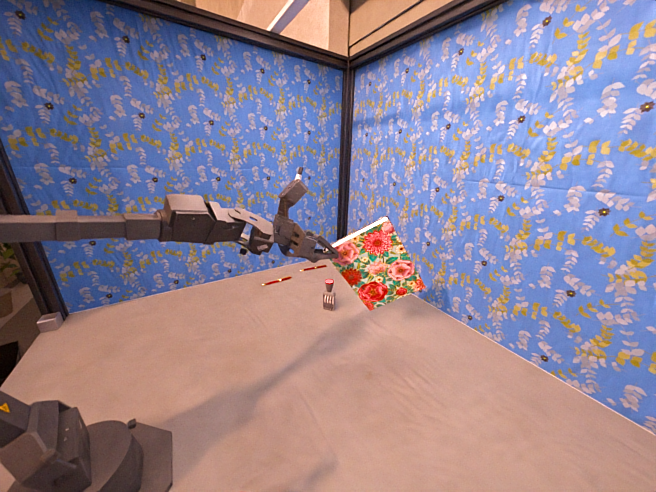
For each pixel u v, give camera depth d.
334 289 0.947
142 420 0.459
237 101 0.836
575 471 0.405
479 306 0.716
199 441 0.428
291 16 0.711
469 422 0.476
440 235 0.790
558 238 0.541
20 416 0.272
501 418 0.486
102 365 0.574
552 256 0.554
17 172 0.613
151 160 0.753
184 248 0.876
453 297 0.784
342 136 1.091
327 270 1.107
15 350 1.411
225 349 0.634
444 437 0.448
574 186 0.506
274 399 0.508
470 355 0.643
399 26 1.029
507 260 0.634
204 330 0.700
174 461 0.399
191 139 0.795
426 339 0.696
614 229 0.468
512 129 0.582
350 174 1.144
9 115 0.581
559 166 0.521
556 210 0.536
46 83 0.598
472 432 0.458
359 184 1.099
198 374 0.559
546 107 0.524
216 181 0.872
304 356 0.621
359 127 1.041
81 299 0.756
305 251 0.393
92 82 0.639
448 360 0.624
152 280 0.849
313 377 0.562
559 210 0.532
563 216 0.528
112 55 0.645
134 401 0.493
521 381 0.571
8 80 0.566
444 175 0.746
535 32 0.521
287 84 0.911
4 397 0.271
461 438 0.448
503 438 0.450
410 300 0.890
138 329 0.695
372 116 0.966
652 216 0.428
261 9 2.005
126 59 0.662
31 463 0.260
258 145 0.916
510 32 0.557
